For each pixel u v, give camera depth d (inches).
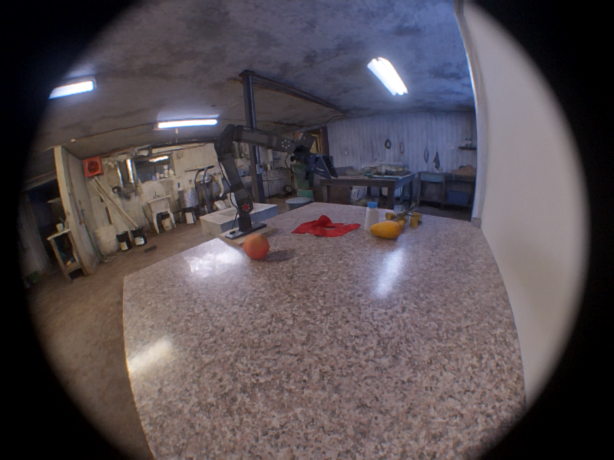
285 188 247.18
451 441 3.20
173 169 163.08
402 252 20.42
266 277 18.59
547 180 5.42
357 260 20.08
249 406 6.72
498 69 8.74
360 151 181.92
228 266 21.27
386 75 68.09
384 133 157.96
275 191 244.32
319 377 8.34
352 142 183.81
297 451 4.52
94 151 82.16
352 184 77.41
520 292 7.82
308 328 11.96
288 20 33.22
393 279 15.95
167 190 159.38
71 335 28.40
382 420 5.42
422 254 19.29
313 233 28.85
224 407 6.50
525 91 5.57
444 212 125.41
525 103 6.17
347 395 7.09
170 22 21.33
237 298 15.55
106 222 113.84
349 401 6.75
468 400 4.65
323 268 19.31
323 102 120.20
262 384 8.03
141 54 27.84
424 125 130.25
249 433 5.29
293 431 5.49
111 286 62.10
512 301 8.70
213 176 191.78
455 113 107.08
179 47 33.34
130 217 129.94
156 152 139.29
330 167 29.92
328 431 5.38
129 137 93.84
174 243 114.41
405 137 146.37
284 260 21.73
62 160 47.11
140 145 124.21
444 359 7.50
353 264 19.39
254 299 15.36
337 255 21.67
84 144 62.43
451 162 126.35
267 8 26.87
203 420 5.56
